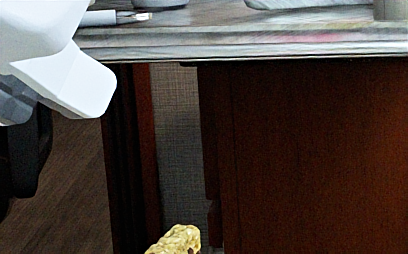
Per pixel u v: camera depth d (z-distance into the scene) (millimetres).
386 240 1156
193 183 1879
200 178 1878
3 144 1879
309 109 1109
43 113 2123
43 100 330
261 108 1105
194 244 610
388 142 1125
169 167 1868
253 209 1136
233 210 1134
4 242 2812
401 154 1129
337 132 1118
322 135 1118
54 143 3747
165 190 1879
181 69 1820
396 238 1156
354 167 1130
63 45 260
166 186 1877
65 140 3784
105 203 3109
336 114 1112
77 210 3052
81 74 330
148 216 1878
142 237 1911
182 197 1885
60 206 3088
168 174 1871
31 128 1803
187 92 1832
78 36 692
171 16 881
